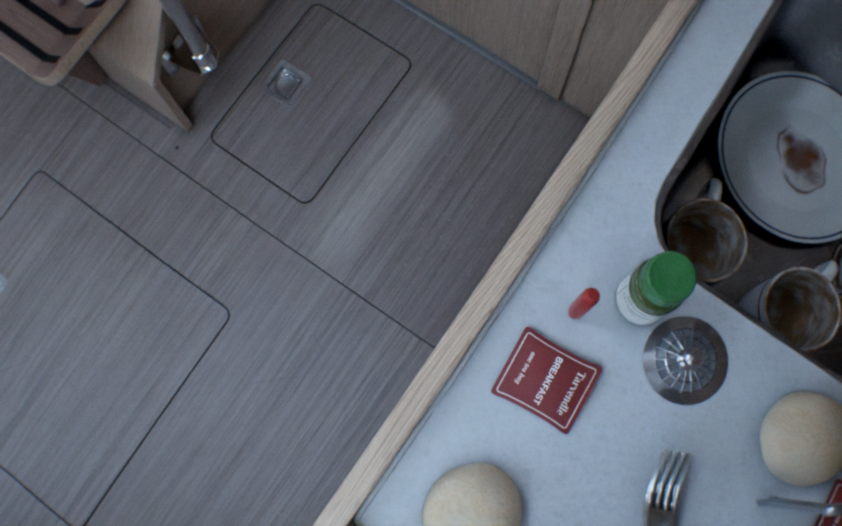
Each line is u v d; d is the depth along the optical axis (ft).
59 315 5.258
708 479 2.168
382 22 5.668
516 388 2.204
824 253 2.872
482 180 5.432
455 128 5.507
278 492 5.031
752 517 2.145
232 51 5.631
